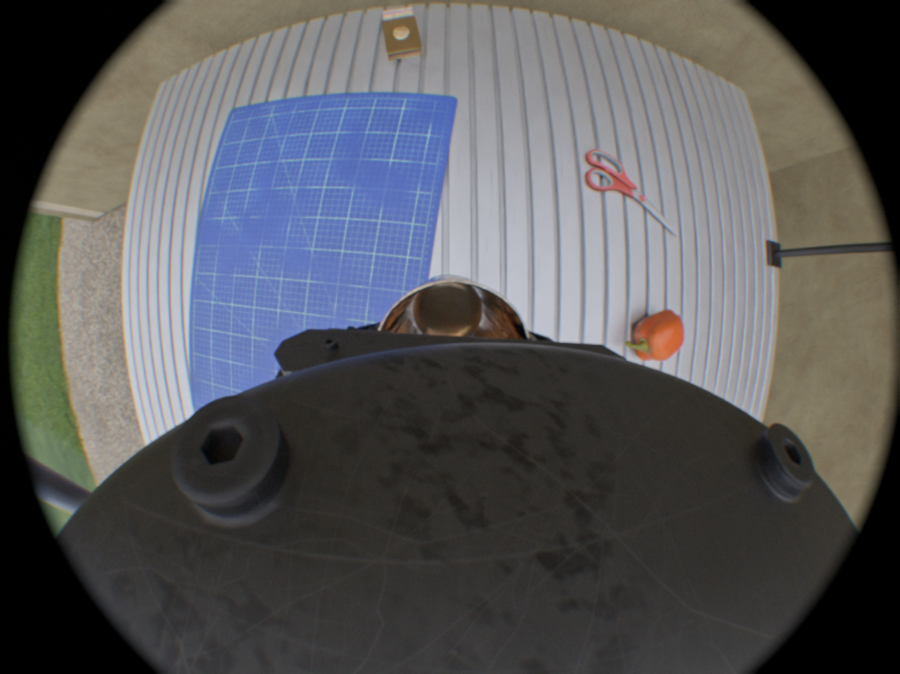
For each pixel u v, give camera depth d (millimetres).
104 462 1404
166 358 429
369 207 408
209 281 412
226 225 400
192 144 372
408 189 406
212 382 435
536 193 414
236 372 434
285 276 417
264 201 398
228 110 368
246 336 427
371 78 380
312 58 364
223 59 344
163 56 352
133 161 791
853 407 548
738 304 446
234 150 380
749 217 422
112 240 1168
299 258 414
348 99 379
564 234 423
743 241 434
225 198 393
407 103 385
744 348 460
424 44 378
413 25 343
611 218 421
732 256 433
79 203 822
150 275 405
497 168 407
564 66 381
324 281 420
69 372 1279
